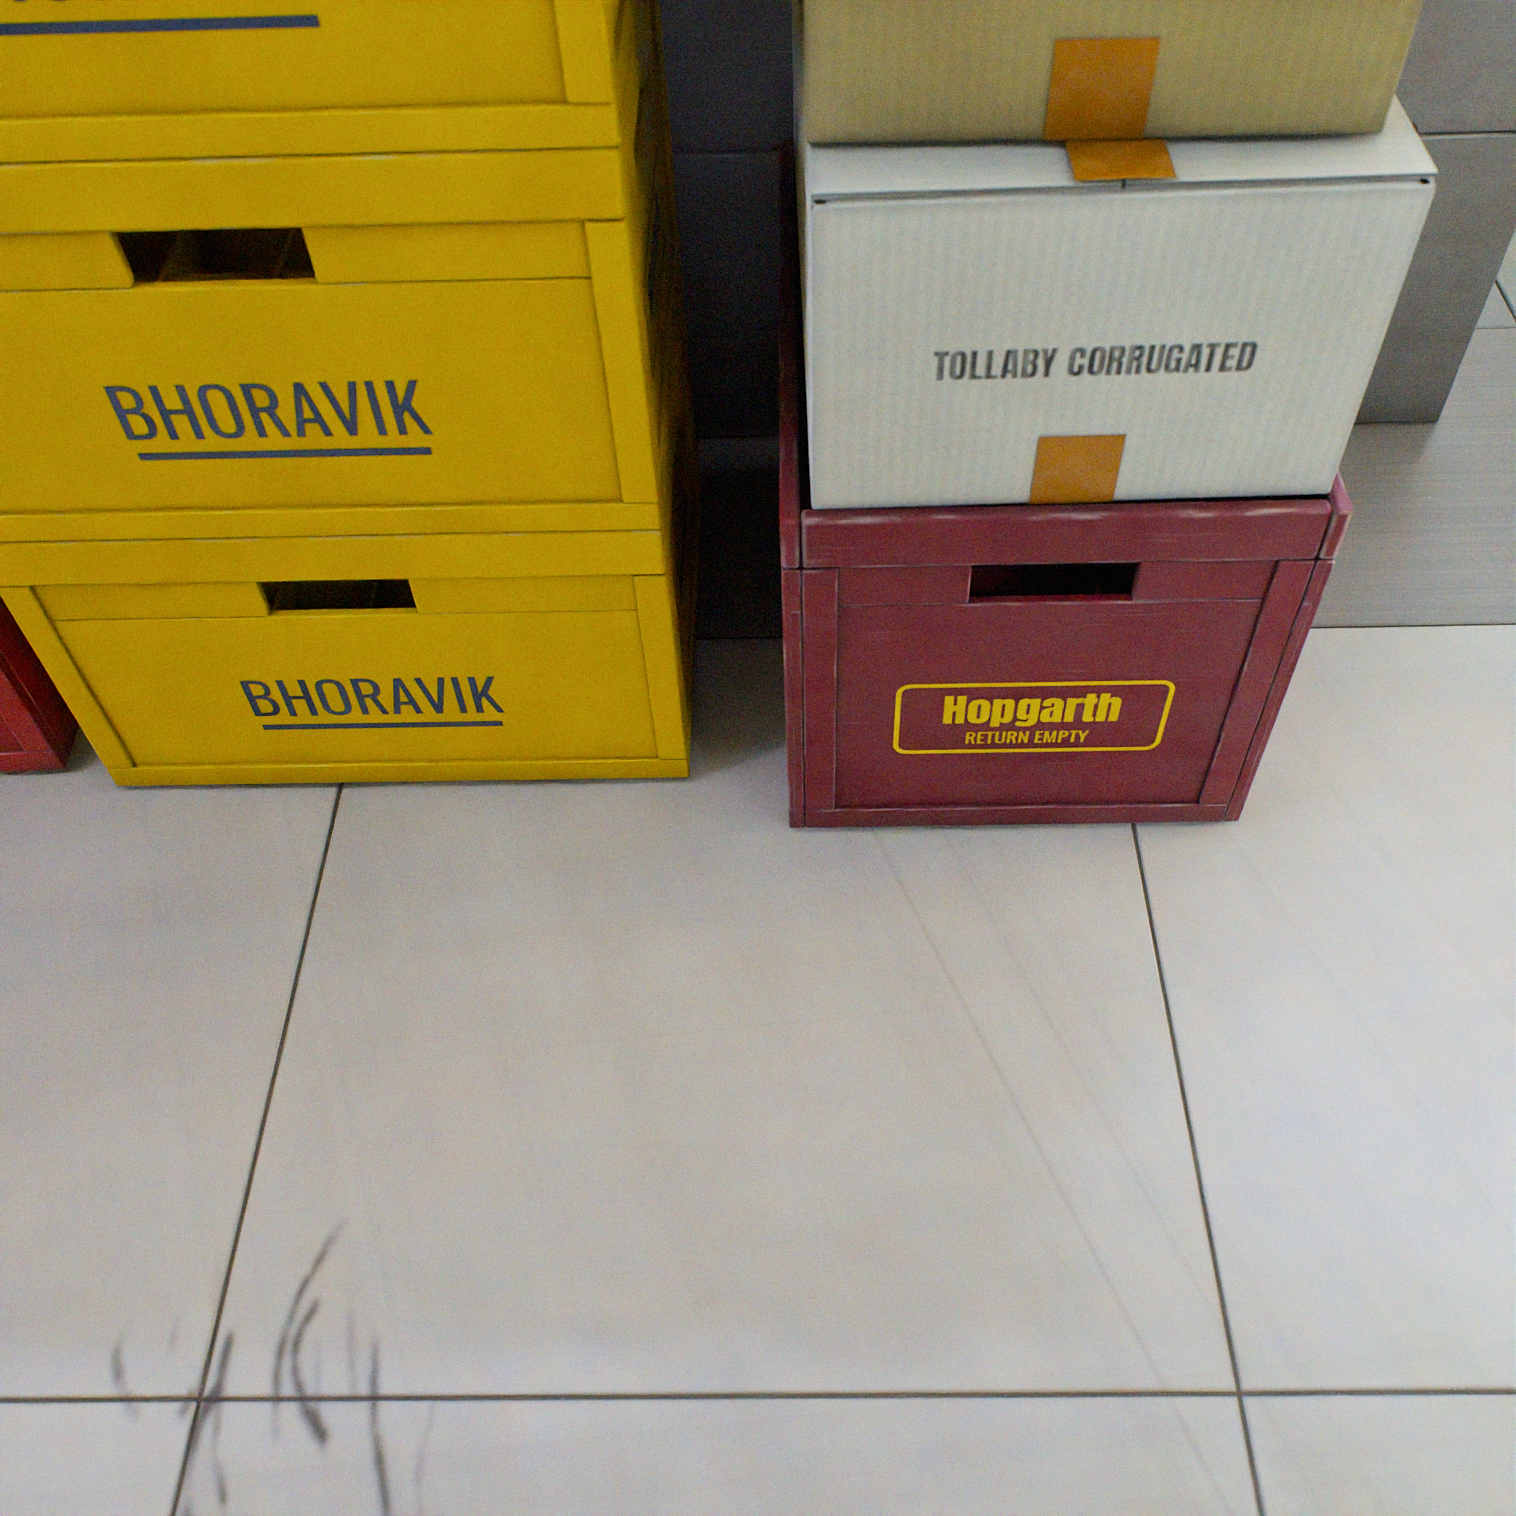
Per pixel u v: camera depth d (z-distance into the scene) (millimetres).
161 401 852
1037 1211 913
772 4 1078
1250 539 864
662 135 1011
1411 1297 875
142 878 1088
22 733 1108
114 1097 979
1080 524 855
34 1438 847
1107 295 747
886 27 679
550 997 1017
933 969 1022
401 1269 902
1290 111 706
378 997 1021
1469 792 1104
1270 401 800
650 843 1096
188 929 1059
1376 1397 840
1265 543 866
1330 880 1059
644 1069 981
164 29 686
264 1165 947
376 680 1041
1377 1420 833
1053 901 1054
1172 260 732
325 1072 987
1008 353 773
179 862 1096
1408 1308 871
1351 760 1126
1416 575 1246
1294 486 848
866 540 865
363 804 1127
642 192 881
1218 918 1042
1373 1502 807
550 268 784
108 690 1050
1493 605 1222
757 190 1188
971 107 708
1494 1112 945
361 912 1065
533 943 1045
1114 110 707
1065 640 937
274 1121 966
